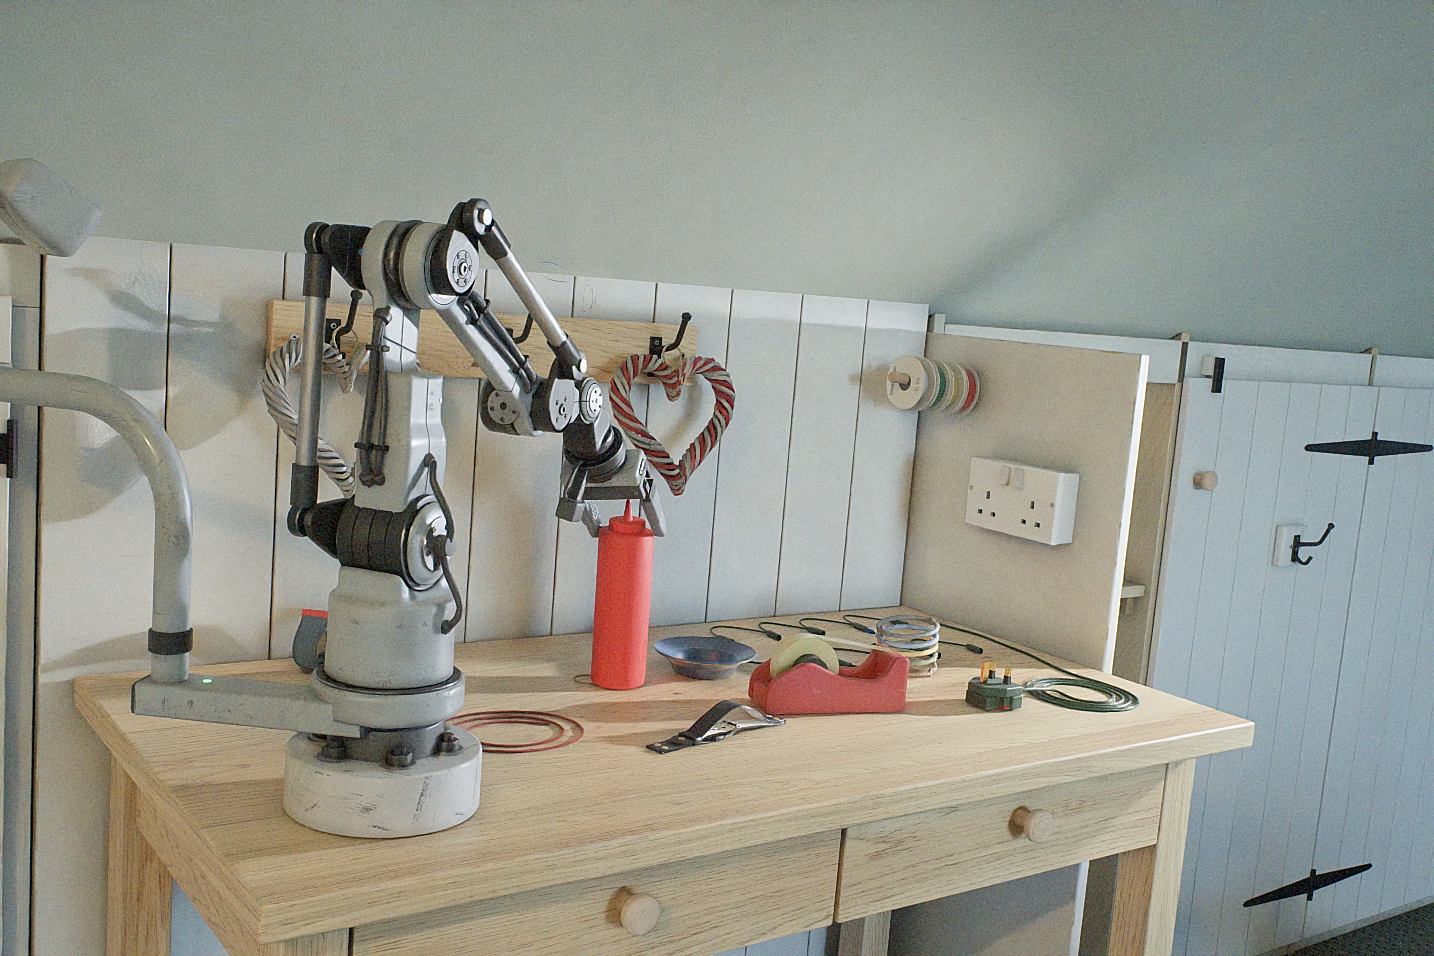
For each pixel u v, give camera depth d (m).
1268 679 2.495
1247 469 2.366
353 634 1.027
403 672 1.031
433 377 1.049
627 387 1.567
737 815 1.122
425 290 1.012
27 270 1.284
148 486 1.364
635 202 1.480
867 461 1.888
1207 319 2.225
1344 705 2.653
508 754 1.220
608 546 1.410
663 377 1.606
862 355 1.858
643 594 1.425
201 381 1.377
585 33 1.206
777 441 1.796
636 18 1.204
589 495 1.378
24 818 1.354
